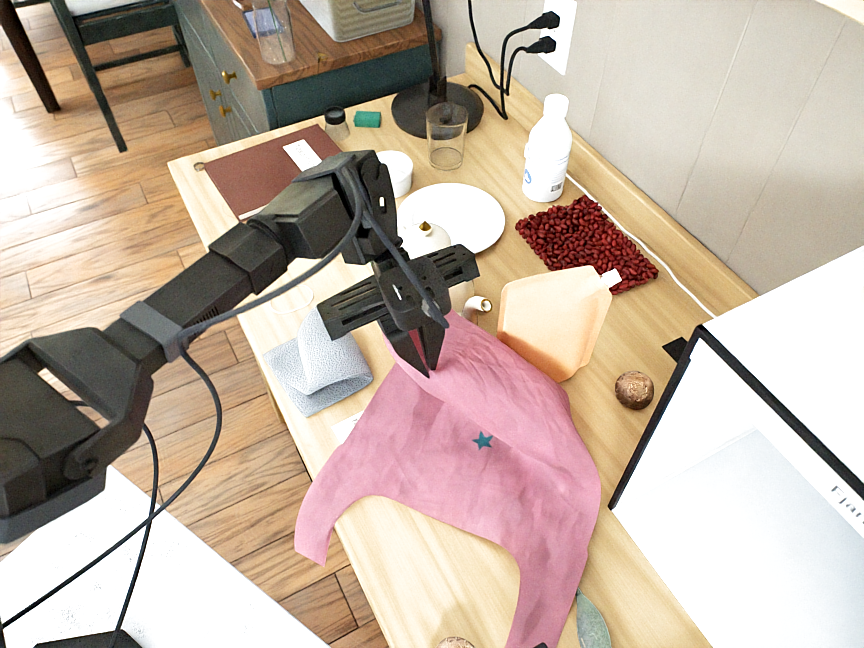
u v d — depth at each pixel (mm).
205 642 692
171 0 2197
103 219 2157
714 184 861
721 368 486
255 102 1352
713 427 708
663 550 706
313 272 410
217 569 739
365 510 739
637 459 644
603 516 735
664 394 561
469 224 1015
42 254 2057
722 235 882
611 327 902
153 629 700
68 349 433
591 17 950
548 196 1049
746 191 819
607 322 907
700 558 701
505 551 710
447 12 1312
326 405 820
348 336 853
